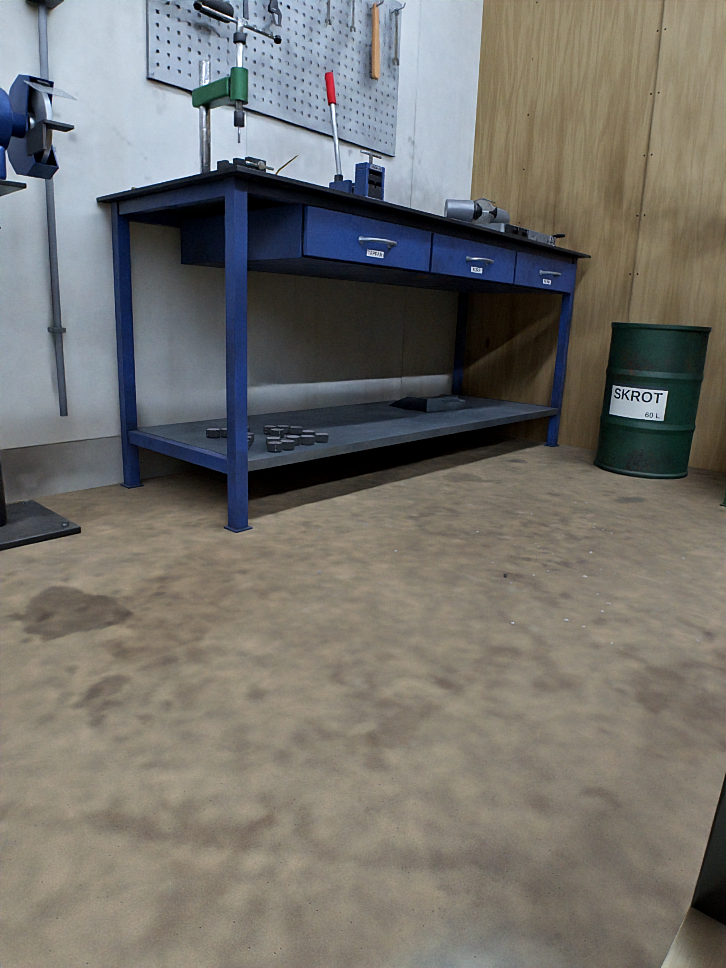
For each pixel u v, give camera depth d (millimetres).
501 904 622
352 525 1780
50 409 1889
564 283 2787
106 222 1899
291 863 663
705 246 2560
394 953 567
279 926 590
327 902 618
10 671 991
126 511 1819
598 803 764
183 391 2223
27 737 839
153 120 1939
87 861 650
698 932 394
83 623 1159
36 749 816
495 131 3095
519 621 1241
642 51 2584
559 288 2760
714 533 1833
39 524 1618
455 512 1941
